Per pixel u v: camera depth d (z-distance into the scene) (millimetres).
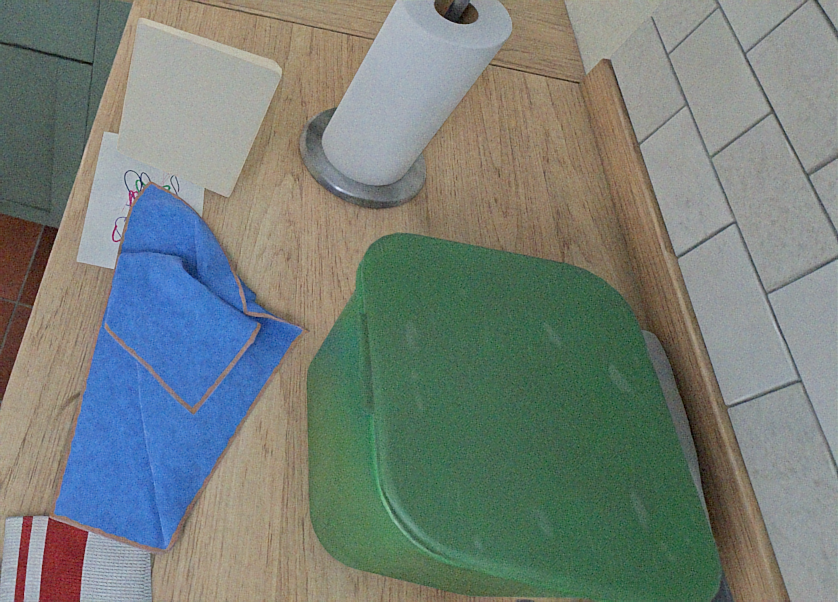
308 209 769
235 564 551
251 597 537
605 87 854
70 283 701
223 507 576
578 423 437
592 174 817
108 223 747
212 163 745
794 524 515
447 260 508
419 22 624
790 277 565
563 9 1010
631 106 807
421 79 648
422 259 508
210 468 591
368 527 462
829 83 571
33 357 651
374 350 463
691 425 615
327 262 728
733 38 684
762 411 560
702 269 653
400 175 772
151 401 619
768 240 592
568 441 429
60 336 665
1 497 574
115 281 684
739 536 547
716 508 572
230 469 595
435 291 492
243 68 629
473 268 505
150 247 728
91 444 601
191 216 734
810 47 597
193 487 578
